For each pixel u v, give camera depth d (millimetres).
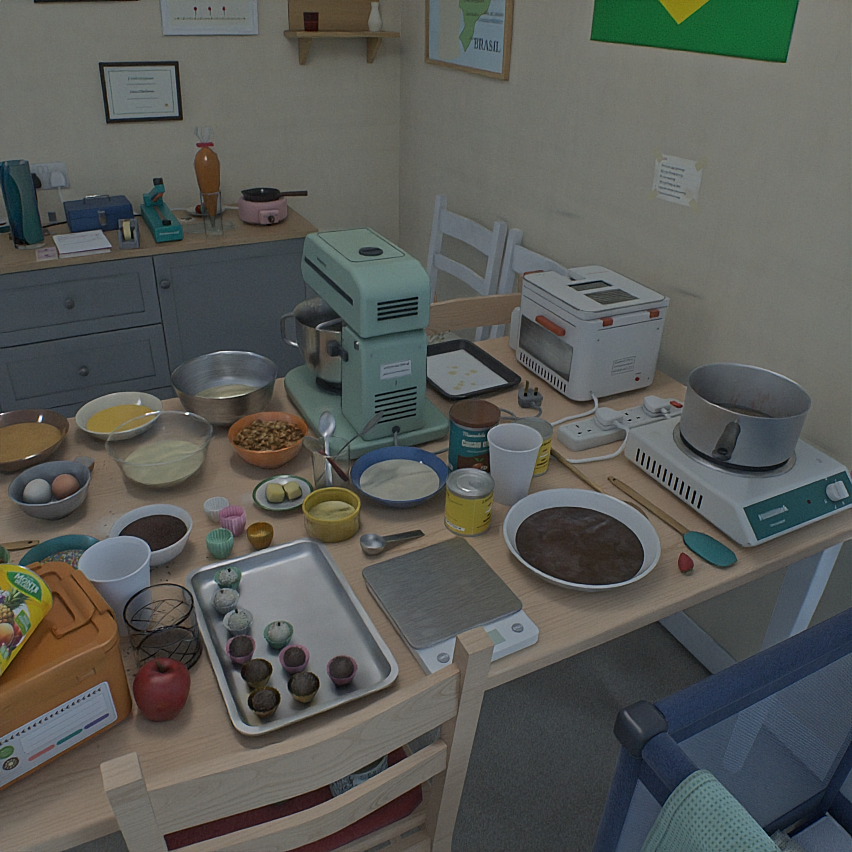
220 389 1488
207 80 2490
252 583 1052
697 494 1193
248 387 1506
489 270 2327
